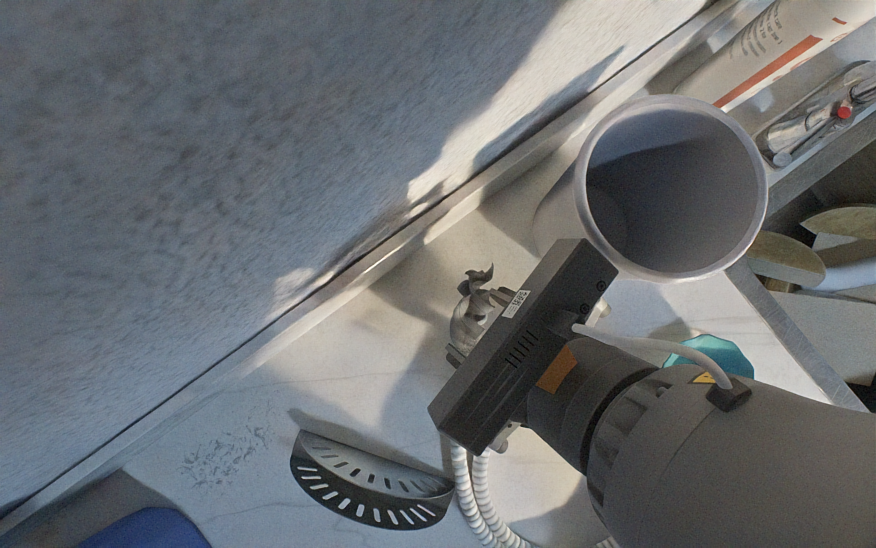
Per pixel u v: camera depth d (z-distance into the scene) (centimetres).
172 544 36.2
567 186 29.6
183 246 13.6
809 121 37.6
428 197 30.6
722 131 27.6
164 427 36.3
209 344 26.7
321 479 37.6
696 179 31.7
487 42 14.8
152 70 7.4
